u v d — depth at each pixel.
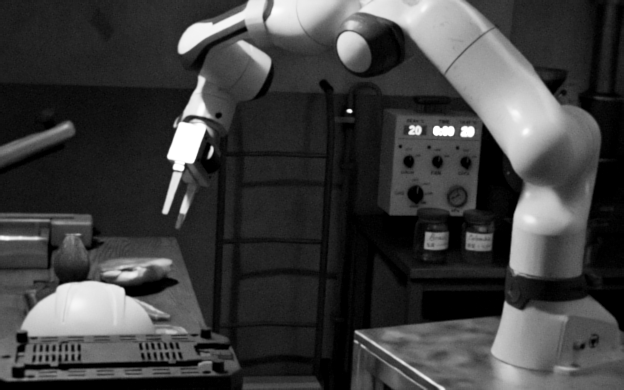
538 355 1.715
